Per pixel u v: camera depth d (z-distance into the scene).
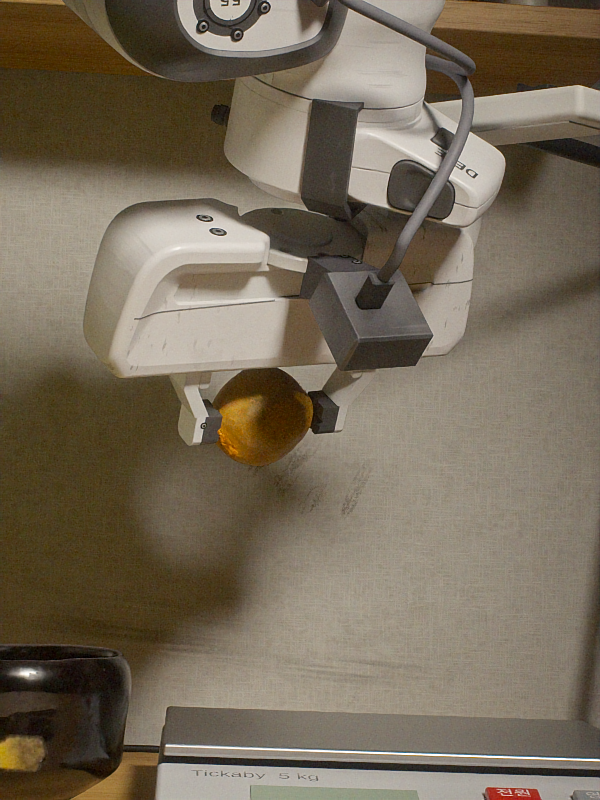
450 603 1.304
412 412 1.309
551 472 1.315
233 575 1.292
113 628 1.283
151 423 1.293
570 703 1.307
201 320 0.946
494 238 1.321
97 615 1.283
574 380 1.320
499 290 1.319
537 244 1.324
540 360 1.319
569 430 1.318
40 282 1.292
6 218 1.292
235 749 0.923
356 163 0.905
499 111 0.961
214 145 1.308
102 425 1.290
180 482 1.292
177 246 0.911
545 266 1.323
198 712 1.083
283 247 0.951
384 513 1.303
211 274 0.938
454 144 0.887
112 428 1.291
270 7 0.836
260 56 0.844
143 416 1.293
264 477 1.298
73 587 1.282
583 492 1.316
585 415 1.320
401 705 1.297
